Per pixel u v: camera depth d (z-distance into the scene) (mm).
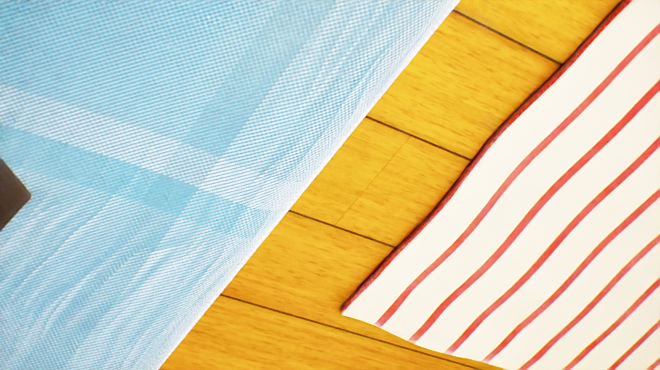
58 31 263
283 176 308
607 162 1018
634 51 930
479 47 903
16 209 56
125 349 343
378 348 1147
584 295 1147
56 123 281
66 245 311
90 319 333
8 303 322
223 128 293
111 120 284
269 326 1088
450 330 1135
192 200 308
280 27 275
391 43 284
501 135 961
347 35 279
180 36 271
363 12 276
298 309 1079
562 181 1023
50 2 258
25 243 307
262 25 274
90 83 275
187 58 276
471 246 1058
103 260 318
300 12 273
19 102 275
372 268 1061
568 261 1103
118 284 325
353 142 946
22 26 260
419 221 1029
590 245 1094
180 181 303
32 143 284
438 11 284
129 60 273
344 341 1128
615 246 1103
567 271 1114
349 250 1037
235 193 308
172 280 326
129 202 305
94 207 303
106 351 342
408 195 1003
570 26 907
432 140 963
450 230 1031
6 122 278
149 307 332
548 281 1119
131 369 350
